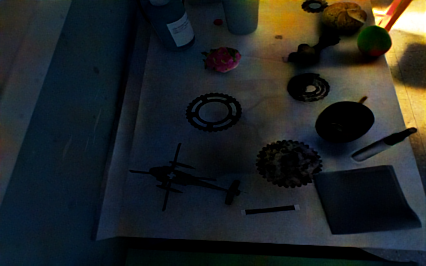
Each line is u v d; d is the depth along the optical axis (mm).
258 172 586
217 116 656
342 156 574
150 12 619
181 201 584
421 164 1346
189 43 732
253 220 547
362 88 631
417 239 494
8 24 134
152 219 577
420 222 488
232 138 627
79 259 474
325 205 531
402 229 492
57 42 436
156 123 673
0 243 330
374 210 509
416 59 1584
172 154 632
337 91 637
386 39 597
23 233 363
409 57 1596
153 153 640
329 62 672
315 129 607
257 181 578
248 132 627
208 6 813
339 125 600
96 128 537
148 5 621
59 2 444
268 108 645
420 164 1346
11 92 351
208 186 565
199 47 753
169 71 733
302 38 714
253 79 684
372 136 582
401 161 553
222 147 621
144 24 753
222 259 511
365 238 506
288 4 770
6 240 338
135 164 635
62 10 450
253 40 735
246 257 506
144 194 602
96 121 538
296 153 555
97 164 537
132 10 714
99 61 554
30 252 373
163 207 545
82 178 489
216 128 640
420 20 1690
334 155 577
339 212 518
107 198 542
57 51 435
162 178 585
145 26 760
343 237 512
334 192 534
